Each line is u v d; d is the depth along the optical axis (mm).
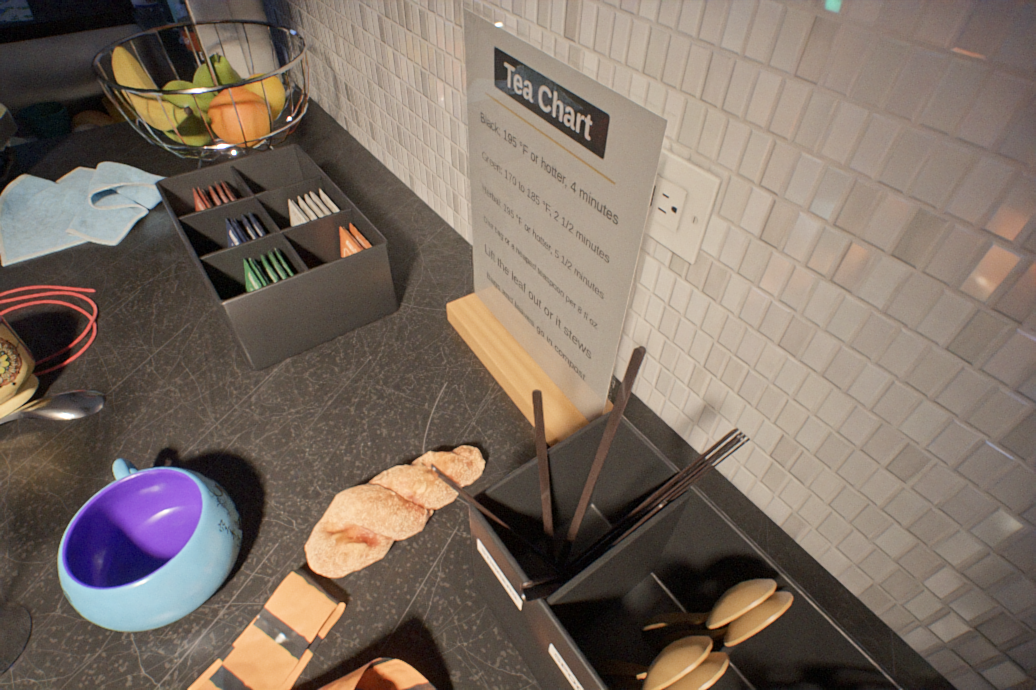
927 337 300
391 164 826
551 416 499
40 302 616
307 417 521
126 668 375
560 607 309
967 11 232
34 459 483
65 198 739
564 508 430
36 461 482
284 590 399
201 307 620
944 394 305
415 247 706
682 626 399
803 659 317
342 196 613
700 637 262
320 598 394
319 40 857
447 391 546
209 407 526
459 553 435
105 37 1324
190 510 445
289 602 395
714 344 433
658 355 496
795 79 300
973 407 296
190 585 370
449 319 610
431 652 387
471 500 304
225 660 378
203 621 397
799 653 317
